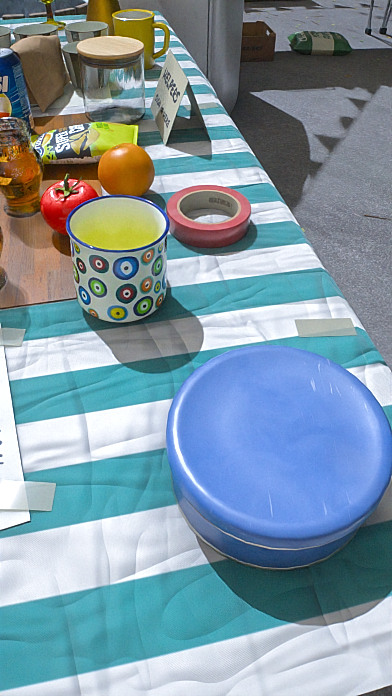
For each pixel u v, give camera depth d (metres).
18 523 0.345
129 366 0.447
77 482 0.369
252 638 0.299
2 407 0.411
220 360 0.374
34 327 0.478
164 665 0.288
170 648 0.295
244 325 0.485
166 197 0.643
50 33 0.934
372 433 0.334
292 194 2.070
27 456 0.382
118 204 0.474
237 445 0.326
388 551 0.337
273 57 3.225
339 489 0.305
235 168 0.700
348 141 2.433
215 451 0.322
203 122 0.737
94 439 0.394
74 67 0.863
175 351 0.460
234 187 0.664
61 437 0.395
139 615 0.307
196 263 0.550
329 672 0.287
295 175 2.182
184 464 0.314
